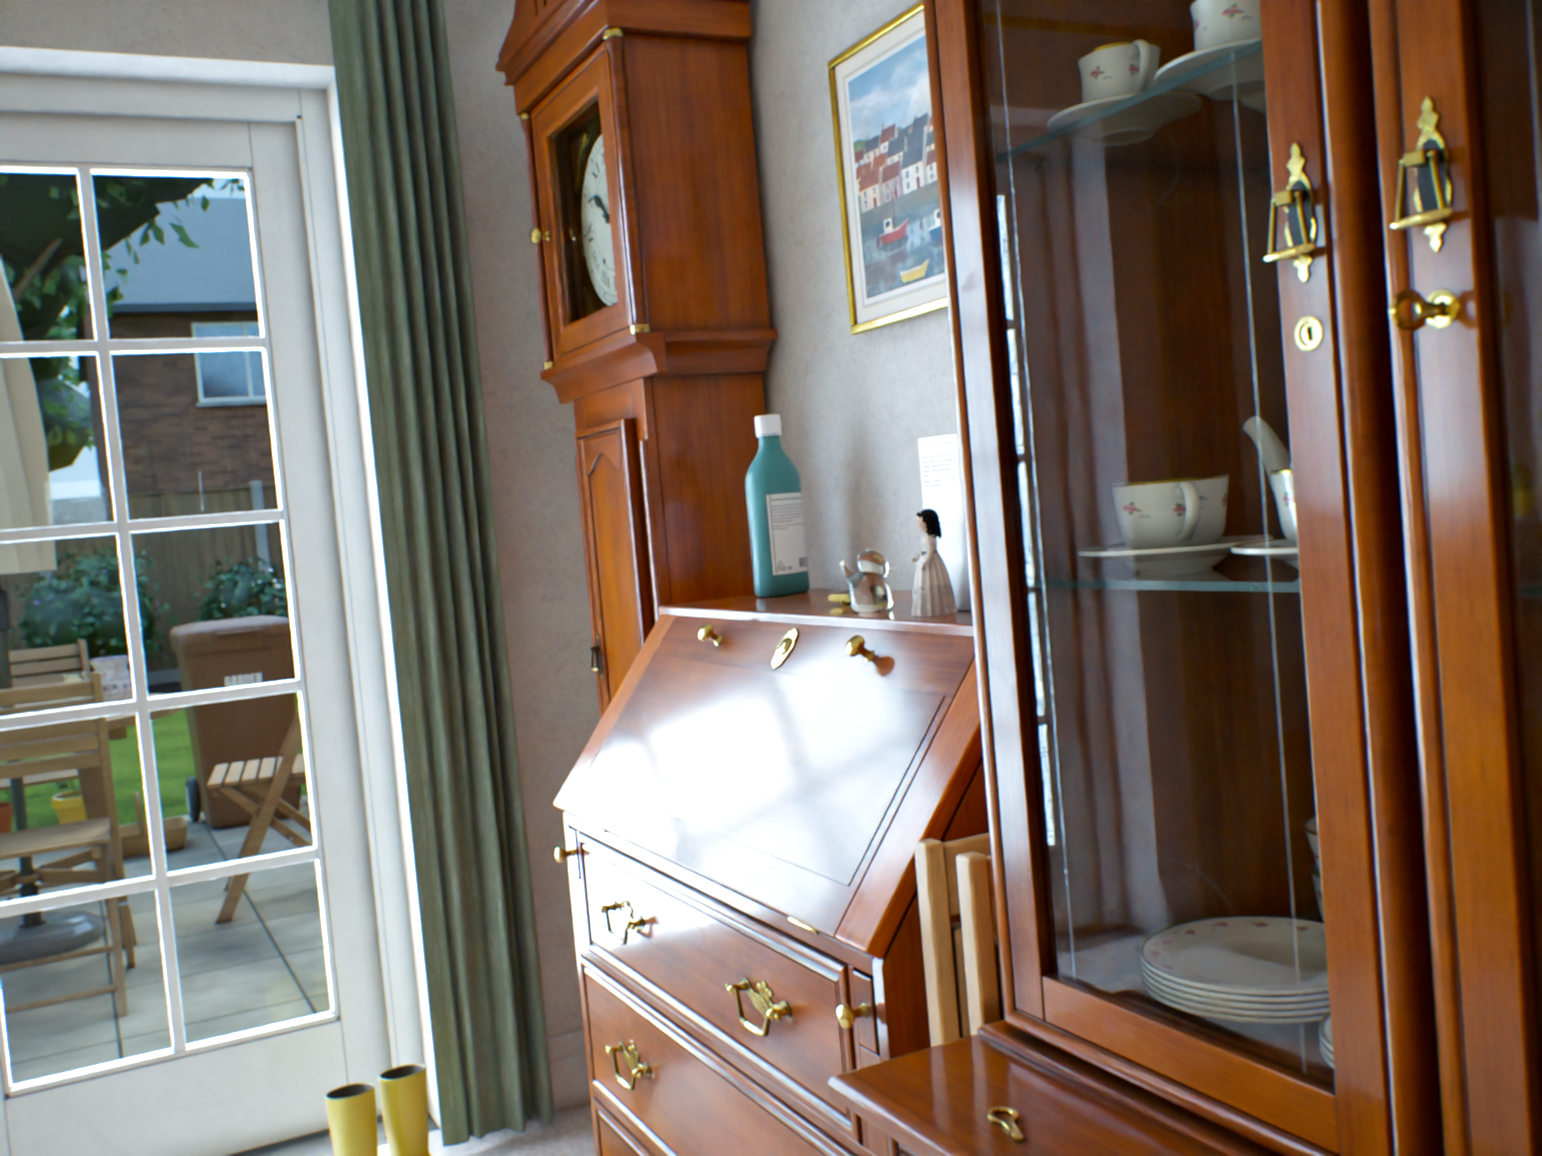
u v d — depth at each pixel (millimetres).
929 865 1231
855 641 1547
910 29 1876
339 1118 2414
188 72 2623
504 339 2810
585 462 2477
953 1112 1003
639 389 2271
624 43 2193
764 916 1495
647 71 2211
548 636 2852
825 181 2150
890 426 2055
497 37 2802
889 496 2076
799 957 1425
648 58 2211
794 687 1663
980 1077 1059
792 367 2302
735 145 2279
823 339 2203
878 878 1319
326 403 2791
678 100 2234
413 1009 2871
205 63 2583
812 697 1614
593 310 2532
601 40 2218
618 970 1919
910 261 1932
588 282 2543
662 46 2222
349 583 2814
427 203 2623
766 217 2331
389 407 2618
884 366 2053
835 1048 1371
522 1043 2745
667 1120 1811
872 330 2072
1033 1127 969
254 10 2597
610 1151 2034
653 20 2188
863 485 2139
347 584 2810
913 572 2038
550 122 2463
